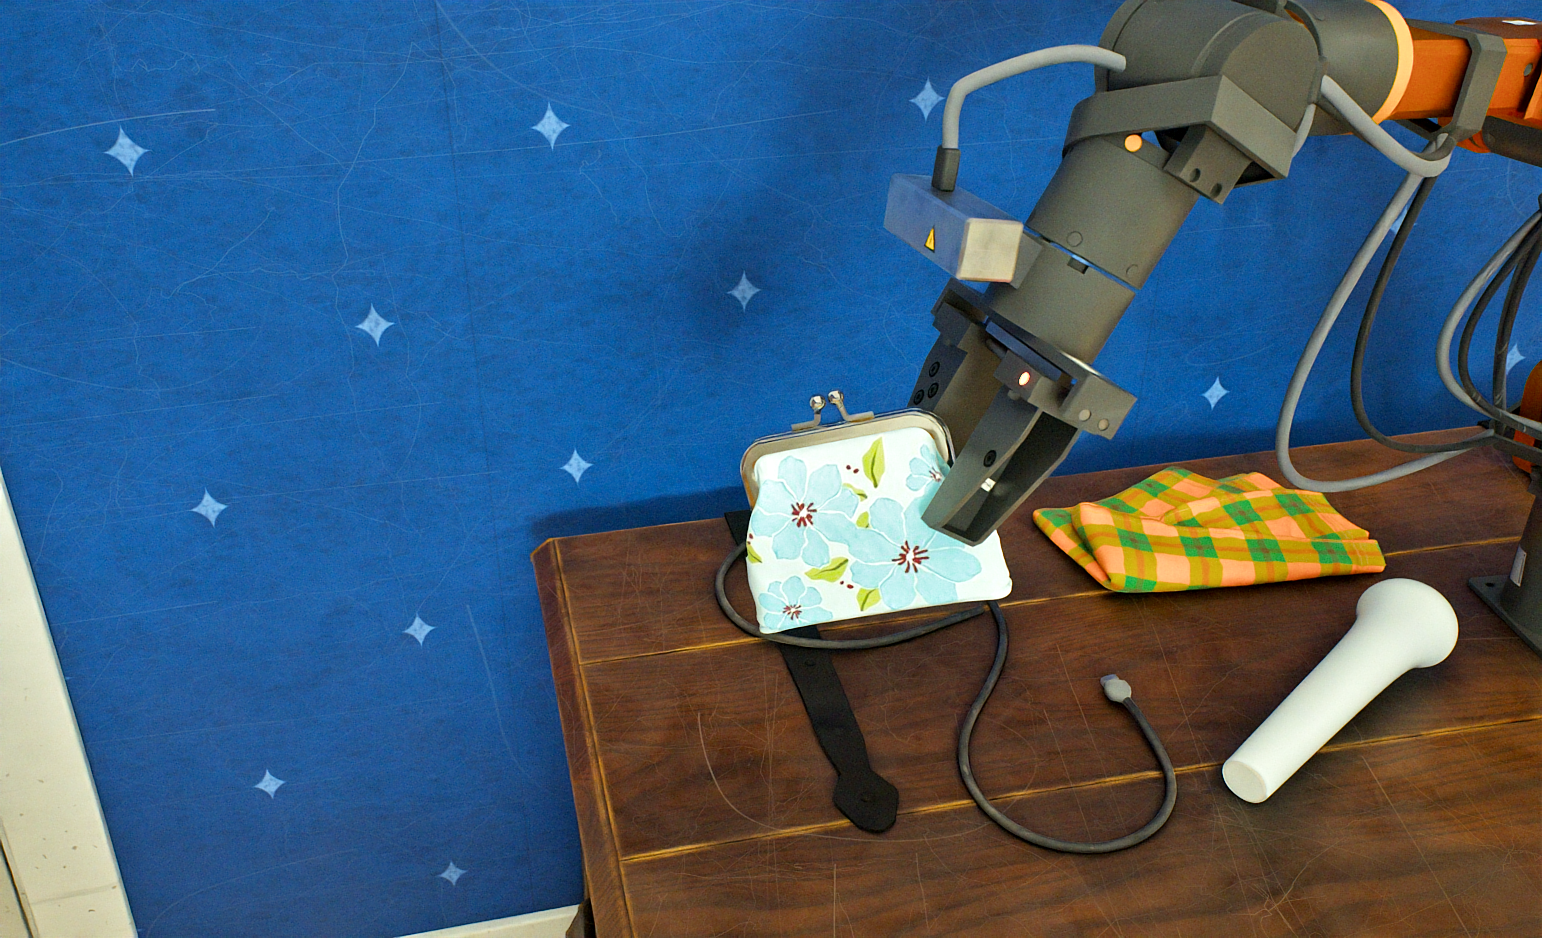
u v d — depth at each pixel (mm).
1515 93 708
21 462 1037
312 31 938
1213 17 606
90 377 1017
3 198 948
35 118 929
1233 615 1014
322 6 932
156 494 1070
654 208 1045
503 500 1136
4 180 943
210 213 980
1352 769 884
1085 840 832
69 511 1062
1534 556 979
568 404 1107
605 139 1012
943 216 608
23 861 1187
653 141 1020
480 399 1089
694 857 820
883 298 1121
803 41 1009
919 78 1041
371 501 1111
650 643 986
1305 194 1158
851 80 1030
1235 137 598
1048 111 1075
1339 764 887
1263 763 847
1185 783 872
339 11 935
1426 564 1067
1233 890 802
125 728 1162
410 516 1125
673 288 1079
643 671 961
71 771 1156
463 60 966
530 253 1041
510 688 1226
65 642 1114
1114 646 984
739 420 1147
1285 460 835
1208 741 904
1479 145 790
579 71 986
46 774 1152
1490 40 683
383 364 1058
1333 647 984
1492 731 914
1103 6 1045
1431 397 1288
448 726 1231
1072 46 624
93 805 1176
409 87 967
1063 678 955
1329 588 1041
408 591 1157
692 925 779
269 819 1238
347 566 1134
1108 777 876
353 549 1128
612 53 985
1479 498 1143
